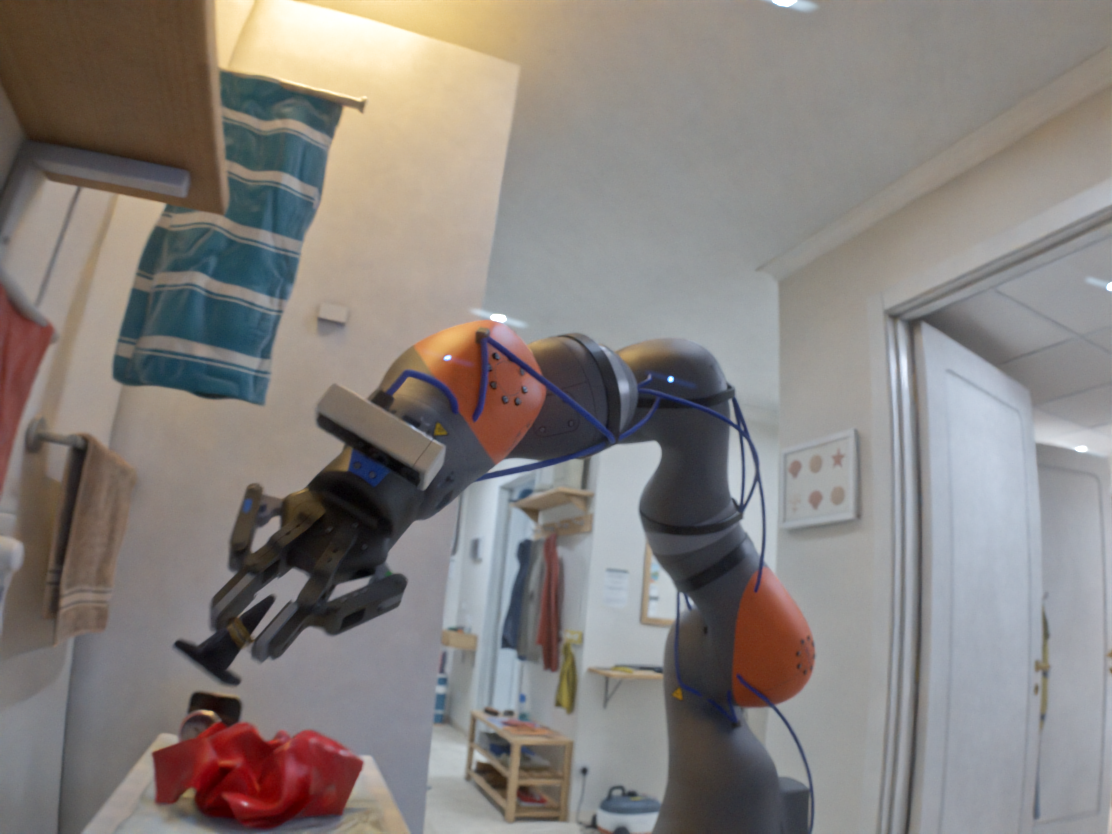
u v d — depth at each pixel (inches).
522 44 64.30
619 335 135.65
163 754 24.33
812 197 84.56
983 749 74.61
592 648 144.35
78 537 27.84
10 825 25.34
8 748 25.60
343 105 37.46
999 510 84.93
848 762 71.60
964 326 91.13
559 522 168.25
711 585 36.57
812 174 79.93
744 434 33.08
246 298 32.27
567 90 70.56
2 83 17.03
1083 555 120.37
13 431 18.61
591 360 28.67
